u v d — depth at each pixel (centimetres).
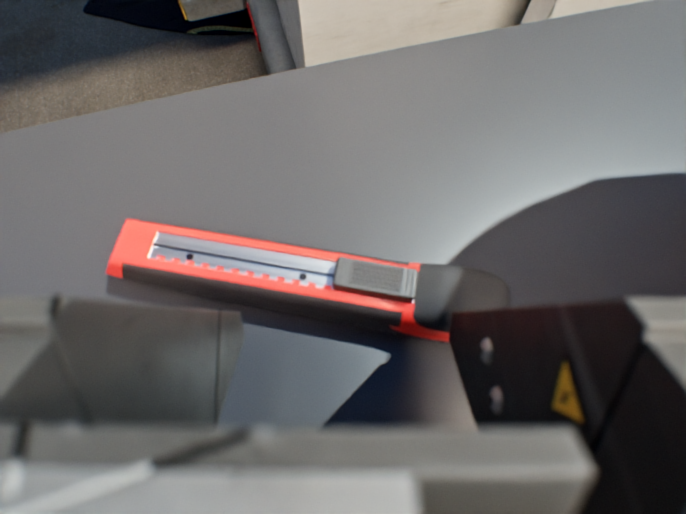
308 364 17.8
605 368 5.7
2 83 124.0
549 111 22.5
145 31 130.7
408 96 22.9
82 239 20.1
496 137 21.9
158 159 21.7
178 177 21.3
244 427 16.9
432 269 16.1
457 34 65.0
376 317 16.2
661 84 23.1
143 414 7.3
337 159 21.5
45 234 20.2
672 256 19.3
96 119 22.7
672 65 23.6
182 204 20.7
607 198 20.5
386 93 23.0
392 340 18.1
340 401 17.2
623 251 19.4
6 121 118.6
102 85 122.8
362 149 21.7
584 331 6.2
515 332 8.8
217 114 22.7
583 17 25.0
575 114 22.4
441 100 22.8
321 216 20.3
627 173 21.0
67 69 125.4
